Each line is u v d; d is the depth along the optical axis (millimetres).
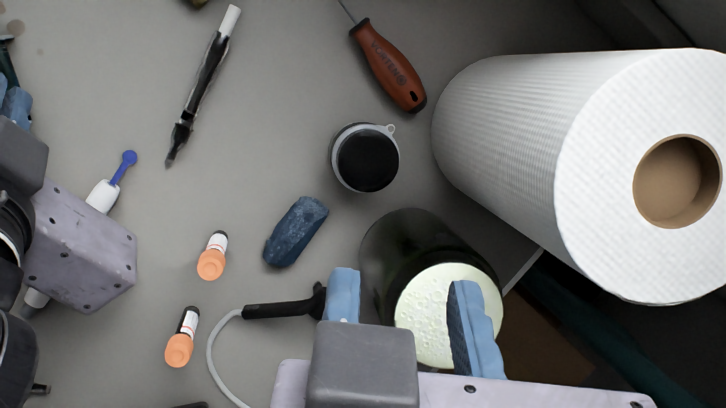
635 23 438
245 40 460
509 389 216
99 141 463
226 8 454
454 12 474
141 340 499
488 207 406
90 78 454
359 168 438
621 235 281
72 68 451
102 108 459
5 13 438
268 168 482
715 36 414
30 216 336
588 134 270
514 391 215
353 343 196
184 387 512
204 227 486
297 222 474
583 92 276
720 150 278
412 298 371
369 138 434
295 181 487
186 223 484
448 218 507
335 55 470
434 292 370
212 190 481
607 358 552
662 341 1161
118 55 452
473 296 287
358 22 467
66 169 465
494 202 371
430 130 491
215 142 473
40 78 450
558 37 487
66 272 377
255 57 464
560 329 1420
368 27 450
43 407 501
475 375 238
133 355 501
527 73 356
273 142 478
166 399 512
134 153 459
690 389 1047
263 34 461
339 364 187
